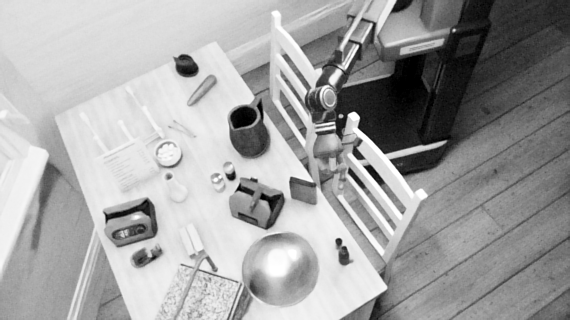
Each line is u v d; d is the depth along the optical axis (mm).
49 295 1807
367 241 1756
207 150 1655
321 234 1468
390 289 2112
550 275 2093
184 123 1722
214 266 1291
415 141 2202
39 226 1735
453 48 1626
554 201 2280
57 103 2296
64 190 1892
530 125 2501
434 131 2120
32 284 1702
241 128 1473
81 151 1690
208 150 1655
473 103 2599
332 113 1309
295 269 1339
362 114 2301
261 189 1434
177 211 1542
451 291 2088
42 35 1994
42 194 1748
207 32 2459
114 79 2370
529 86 2632
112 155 1441
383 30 1592
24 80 2073
